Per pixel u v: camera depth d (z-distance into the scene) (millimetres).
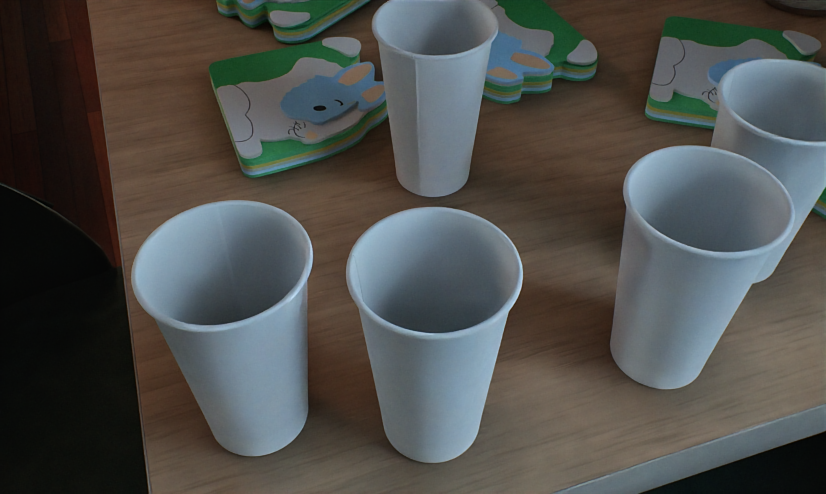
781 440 633
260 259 472
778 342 556
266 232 457
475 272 462
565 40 785
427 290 482
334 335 558
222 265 472
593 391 527
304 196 656
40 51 2155
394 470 487
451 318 494
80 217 1722
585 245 619
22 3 2321
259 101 709
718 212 502
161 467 489
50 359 893
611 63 791
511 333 559
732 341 556
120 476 798
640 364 518
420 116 593
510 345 552
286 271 467
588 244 620
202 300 478
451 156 626
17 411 848
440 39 634
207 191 659
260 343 410
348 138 691
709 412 517
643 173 481
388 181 669
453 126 603
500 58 752
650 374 519
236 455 494
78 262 966
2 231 904
